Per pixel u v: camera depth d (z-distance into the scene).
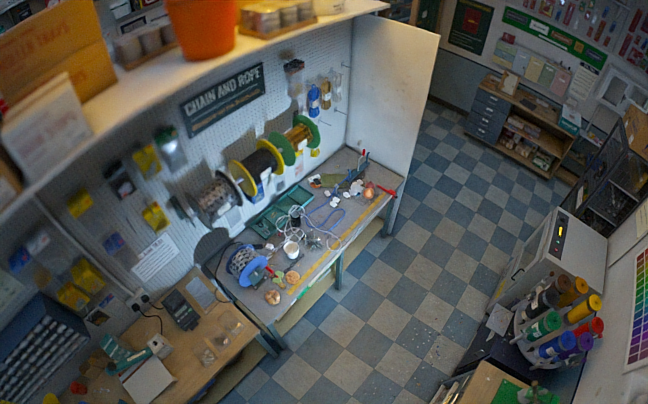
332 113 2.248
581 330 1.313
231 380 1.882
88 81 0.779
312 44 1.658
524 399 1.149
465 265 2.898
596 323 1.232
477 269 2.869
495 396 1.311
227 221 1.865
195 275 1.735
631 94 2.458
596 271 1.663
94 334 1.194
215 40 0.918
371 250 2.977
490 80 3.741
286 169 2.137
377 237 3.079
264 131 1.743
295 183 2.332
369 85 2.109
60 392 1.008
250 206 1.998
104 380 1.173
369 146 2.508
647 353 0.817
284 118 1.832
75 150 0.638
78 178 0.875
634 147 1.451
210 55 0.954
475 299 2.653
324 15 1.317
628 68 2.429
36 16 0.479
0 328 0.633
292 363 2.216
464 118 4.608
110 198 1.055
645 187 1.483
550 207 3.470
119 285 1.251
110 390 1.144
